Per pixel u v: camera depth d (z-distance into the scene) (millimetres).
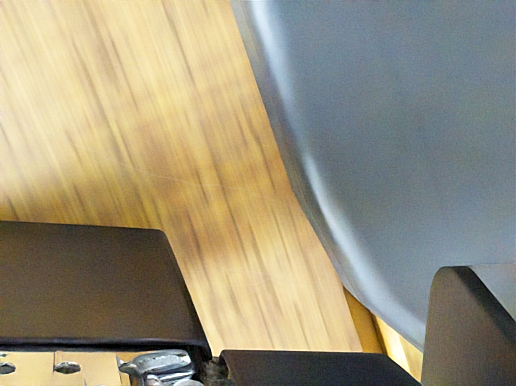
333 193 89
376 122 88
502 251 96
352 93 86
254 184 103
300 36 83
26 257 81
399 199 91
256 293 106
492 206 94
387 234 91
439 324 65
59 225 95
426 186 91
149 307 70
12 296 69
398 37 86
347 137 87
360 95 86
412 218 92
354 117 87
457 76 89
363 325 114
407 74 87
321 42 84
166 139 98
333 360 64
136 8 94
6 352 59
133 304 71
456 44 88
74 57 93
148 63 96
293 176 93
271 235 105
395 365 64
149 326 66
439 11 86
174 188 100
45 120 94
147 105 97
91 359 60
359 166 88
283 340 109
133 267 82
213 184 101
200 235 103
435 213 92
